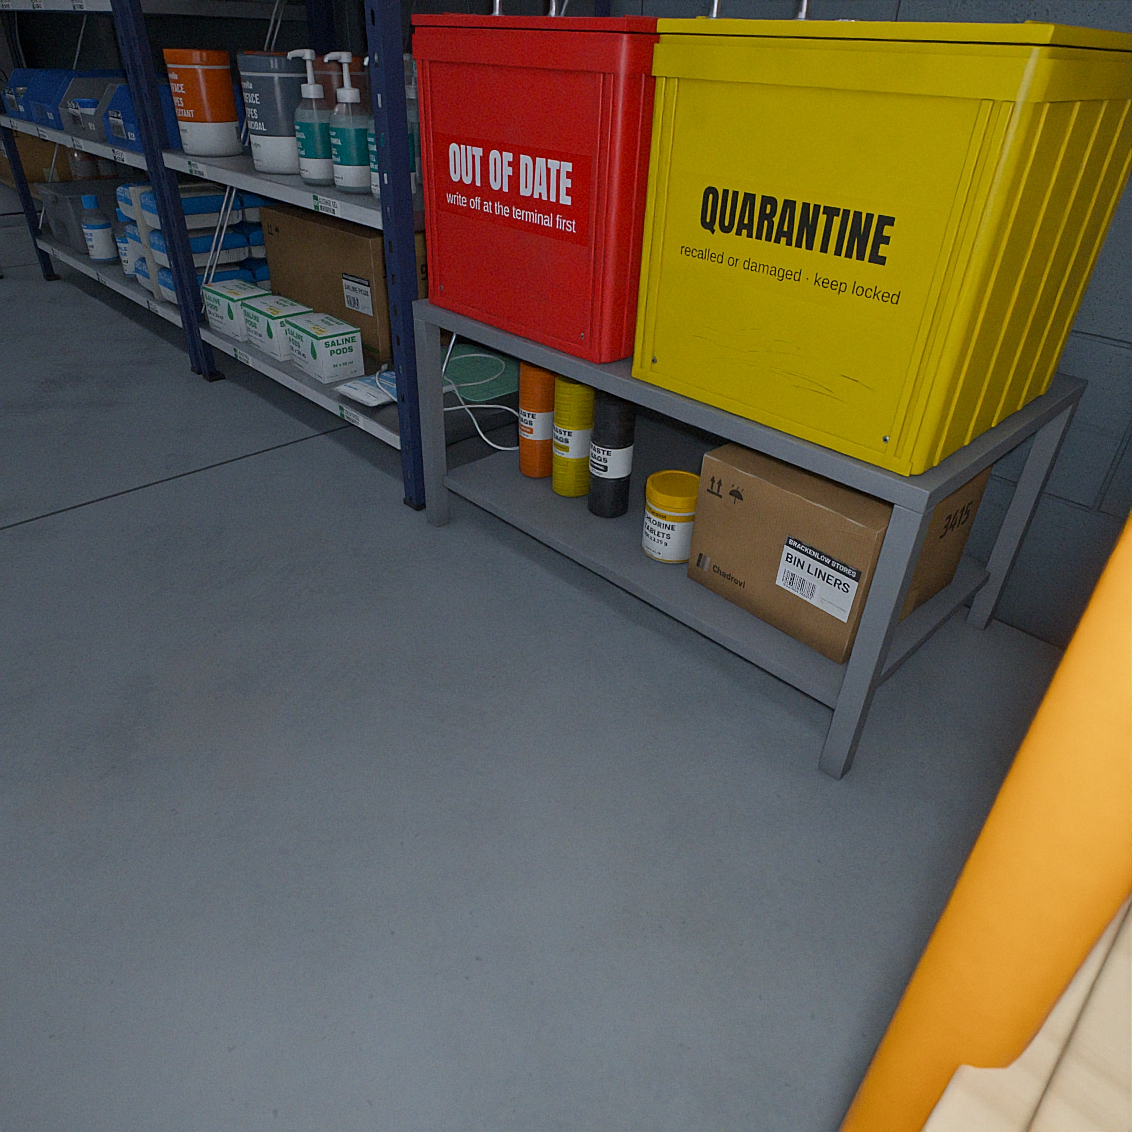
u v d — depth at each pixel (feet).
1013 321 2.630
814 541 3.211
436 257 3.926
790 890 2.807
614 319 3.324
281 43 6.902
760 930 2.676
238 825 2.955
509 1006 2.436
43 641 3.792
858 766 3.307
